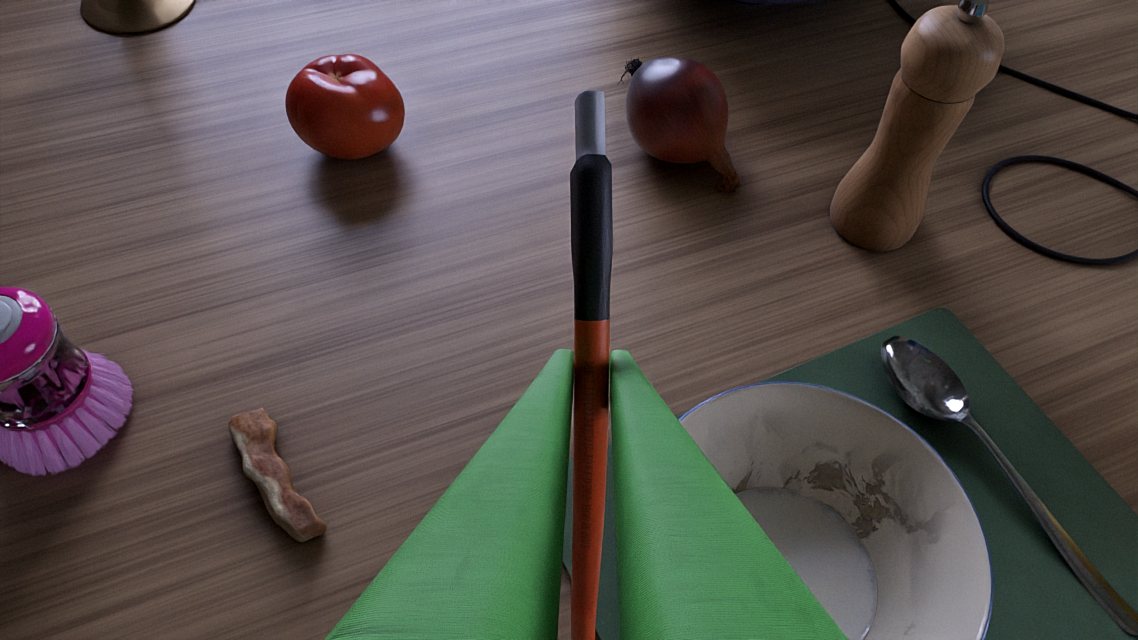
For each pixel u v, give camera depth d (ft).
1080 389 1.647
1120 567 1.417
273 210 1.836
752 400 1.343
